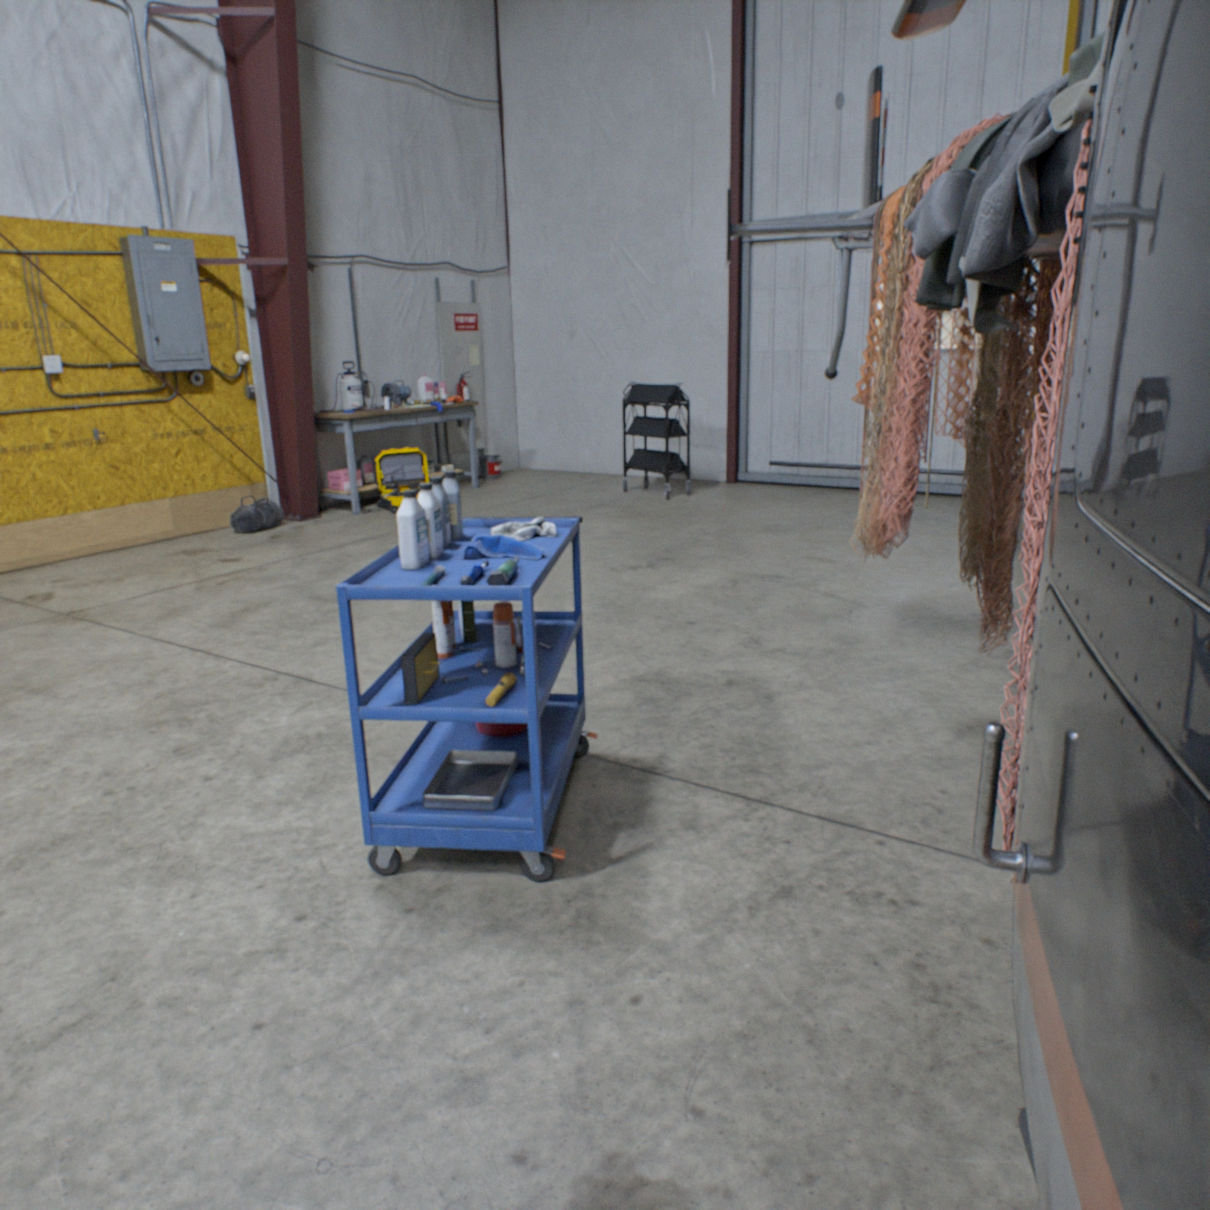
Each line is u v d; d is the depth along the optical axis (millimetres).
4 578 6355
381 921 2439
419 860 2724
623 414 9073
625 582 5799
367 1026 2063
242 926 2434
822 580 5718
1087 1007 575
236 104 7422
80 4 6516
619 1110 1819
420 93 9255
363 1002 2139
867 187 4960
